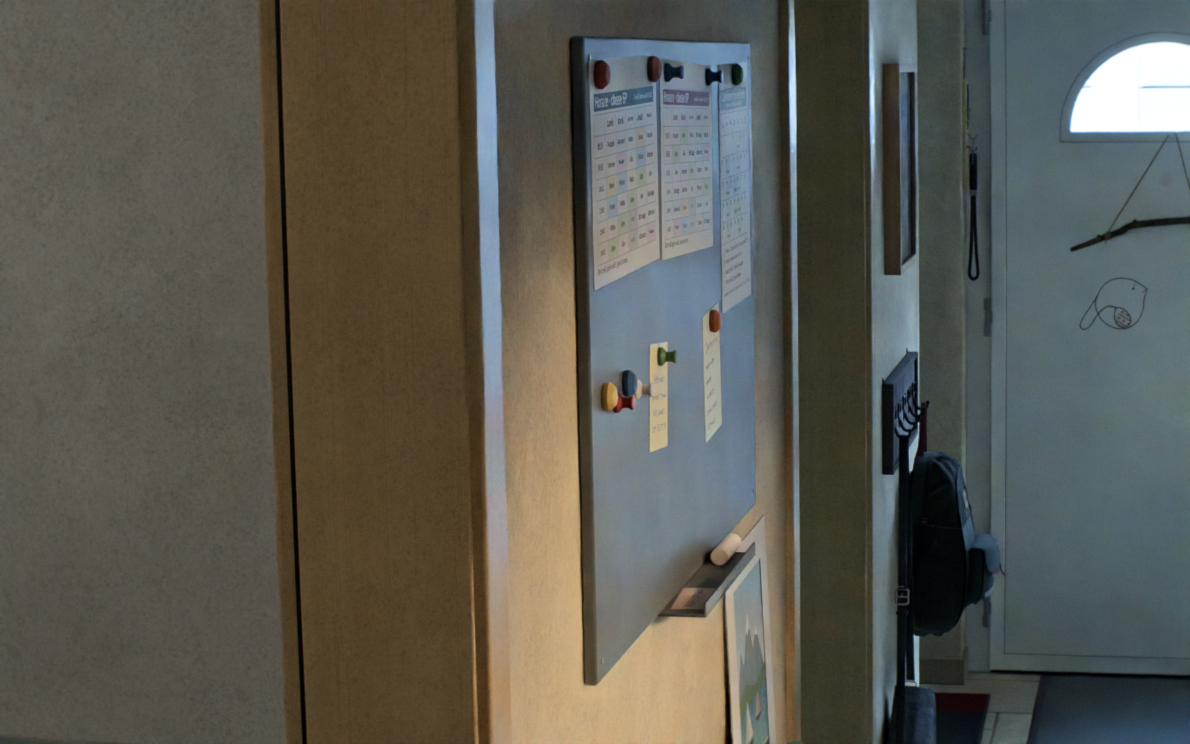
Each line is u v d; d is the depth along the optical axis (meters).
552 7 2.024
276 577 2.249
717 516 2.765
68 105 2.235
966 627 6.908
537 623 1.995
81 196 2.244
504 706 1.840
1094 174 6.636
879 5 4.572
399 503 1.794
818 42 4.304
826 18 4.295
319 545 1.814
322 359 1.793
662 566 2.448
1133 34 6.559
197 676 2.282
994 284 6.738
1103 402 6.715
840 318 4.363
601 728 2.238
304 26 1.762
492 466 1.800
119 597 2.290
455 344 1.767
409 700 1.814
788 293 3.344
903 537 4.689
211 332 2.231
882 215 4.643
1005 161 6.688
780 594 3.357
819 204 4.344
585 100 2.090
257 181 2.200
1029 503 6.803
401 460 1.789
